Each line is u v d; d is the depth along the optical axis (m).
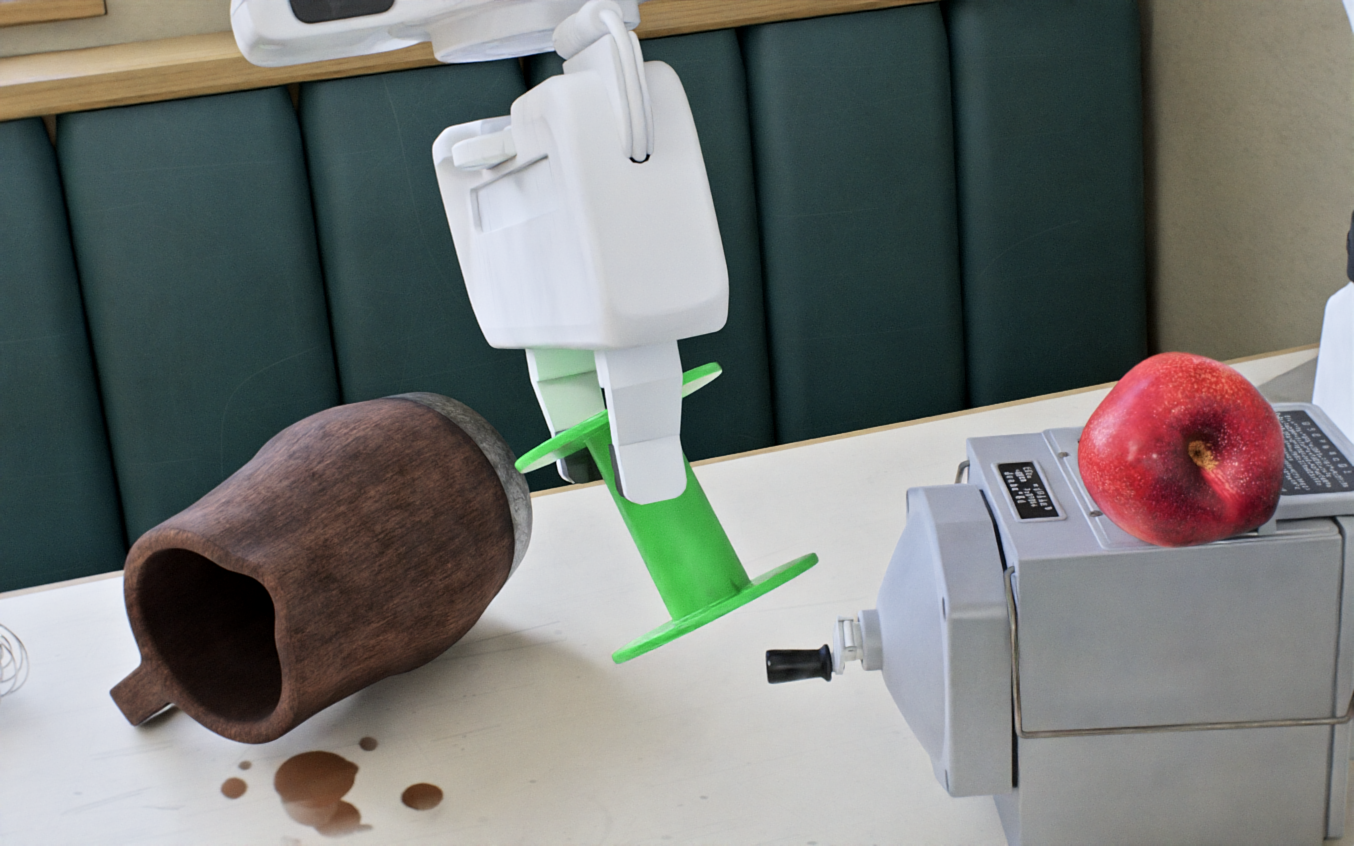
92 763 0.924
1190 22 1.780
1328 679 0.765
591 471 0.658
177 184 1.576
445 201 0.692
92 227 1.567
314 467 0.911
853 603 1.025
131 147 1.559
